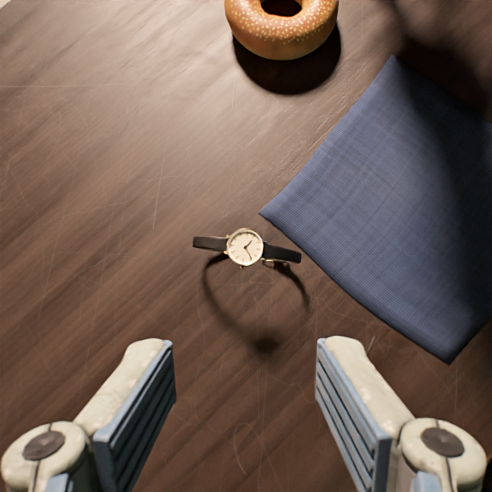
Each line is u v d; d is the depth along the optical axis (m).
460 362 0.287
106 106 0.333
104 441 0.075
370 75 0.330
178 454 0.282
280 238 0.308
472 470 0.064
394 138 0.319
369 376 0.093
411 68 0.329
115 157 0.325
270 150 0.321
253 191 0.315
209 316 0.299
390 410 0.080
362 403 0.084
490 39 0.333
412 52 0.333
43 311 0.304
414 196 0.310
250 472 0.279
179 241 0.310
